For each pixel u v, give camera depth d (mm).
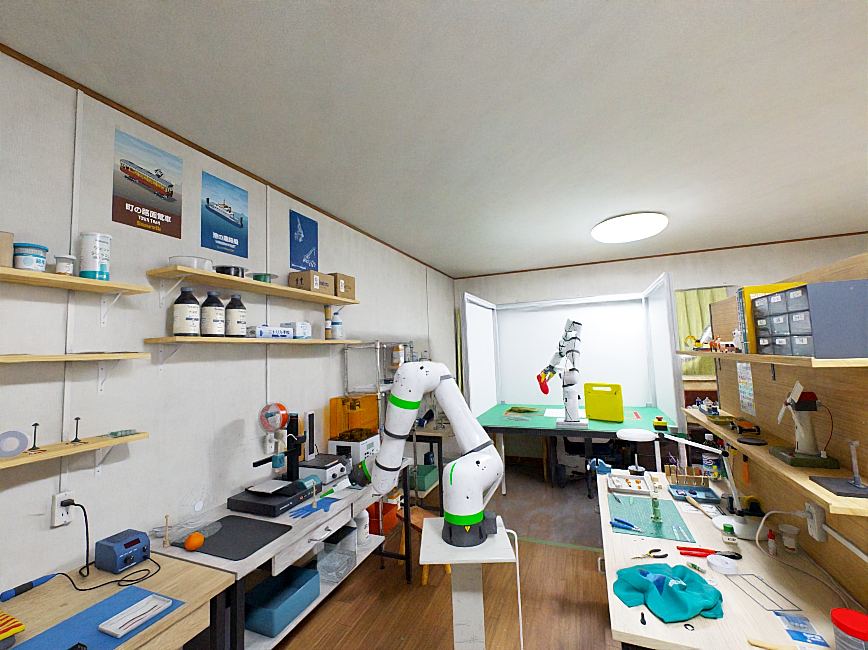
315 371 2386
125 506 1374
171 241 1593
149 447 1461
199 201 1724
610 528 1402
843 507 764
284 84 1361
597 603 2040
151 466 1463
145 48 1182
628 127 1712
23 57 1186
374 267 3160
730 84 1450
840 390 984
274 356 2079
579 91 1457
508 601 2083
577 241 3551
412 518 2453
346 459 1657
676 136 1802
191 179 1694
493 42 1209
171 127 1588
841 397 982
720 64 1343
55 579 1168
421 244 3459
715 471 1828
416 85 1391
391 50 1226
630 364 3264
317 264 2471
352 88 1395
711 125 1721
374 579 2331
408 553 2284
